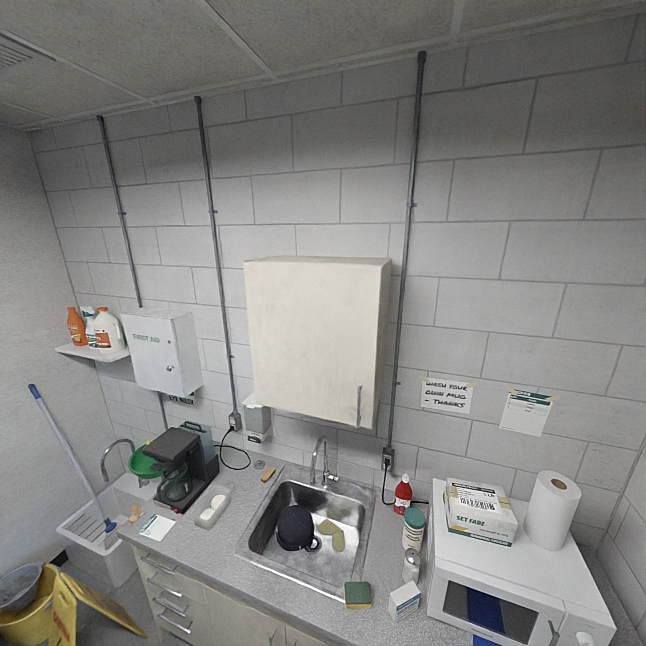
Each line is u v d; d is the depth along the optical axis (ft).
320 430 4.898
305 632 3.470
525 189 2.993
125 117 4.344
